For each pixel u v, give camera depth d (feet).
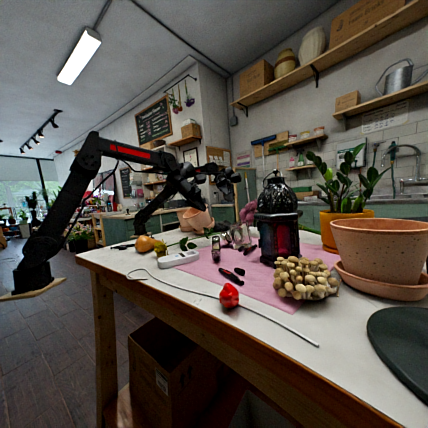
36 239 1.813
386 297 1.297
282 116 9.404
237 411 2.089
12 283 10.598
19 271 1.784
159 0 7.007
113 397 3.128
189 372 2.616
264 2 7.410
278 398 1.160
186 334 1.663
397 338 0.962
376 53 7.395
